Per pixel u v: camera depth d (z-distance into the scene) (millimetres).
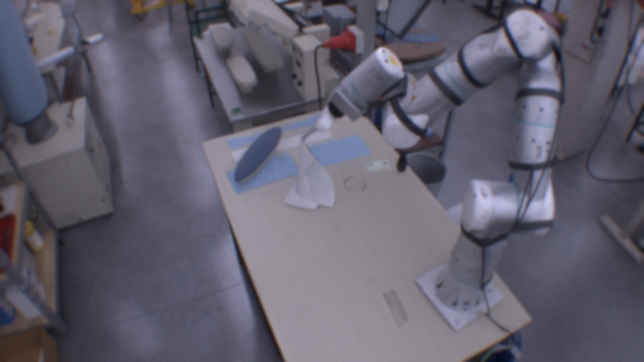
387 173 1591
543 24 754
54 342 1869
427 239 1367
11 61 1765
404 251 1334
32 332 1786
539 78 839
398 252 1332
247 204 1485
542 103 841
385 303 1202
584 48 2356
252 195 1516
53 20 2955
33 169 2080
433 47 2243
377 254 1328
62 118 2347
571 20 2375
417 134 1026
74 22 2338
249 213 1455
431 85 956
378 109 2693
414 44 2264
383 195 1510
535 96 846
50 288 1996
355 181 1562
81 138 2196
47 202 2253
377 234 1385
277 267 1297
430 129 2726
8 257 1612
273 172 1599
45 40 2670
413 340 1116
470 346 1093
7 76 1787
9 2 1751
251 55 2258
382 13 2124
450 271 1125
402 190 1527
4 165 2049
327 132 1770
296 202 1488
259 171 1604
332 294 1227
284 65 2170
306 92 1895
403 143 1059
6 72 1771
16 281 1596
